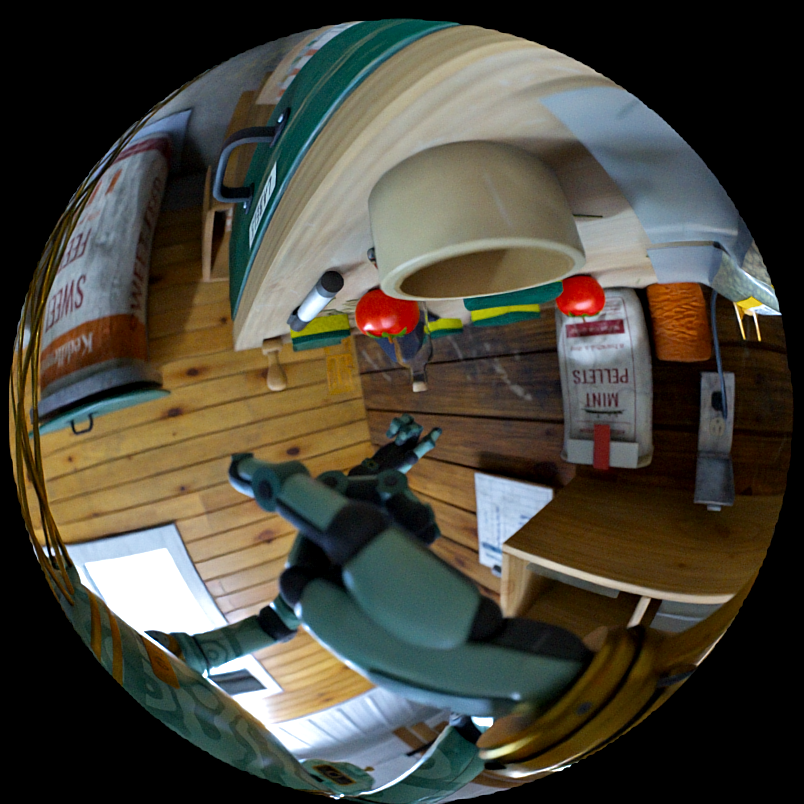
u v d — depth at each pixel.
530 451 0.604
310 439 1.046
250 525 0.913
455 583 0.060
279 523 0.977
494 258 0.138
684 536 0.228
